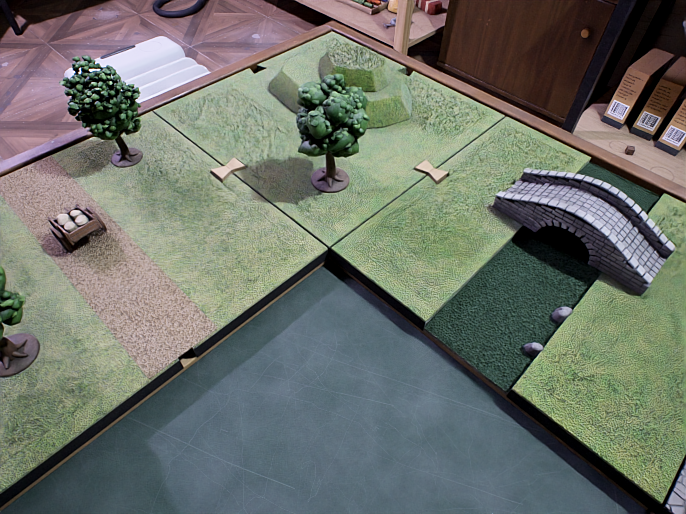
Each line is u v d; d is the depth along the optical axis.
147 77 0.918
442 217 0.447
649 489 0.296
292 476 0.314
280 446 0.326
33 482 0.303
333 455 0.323
